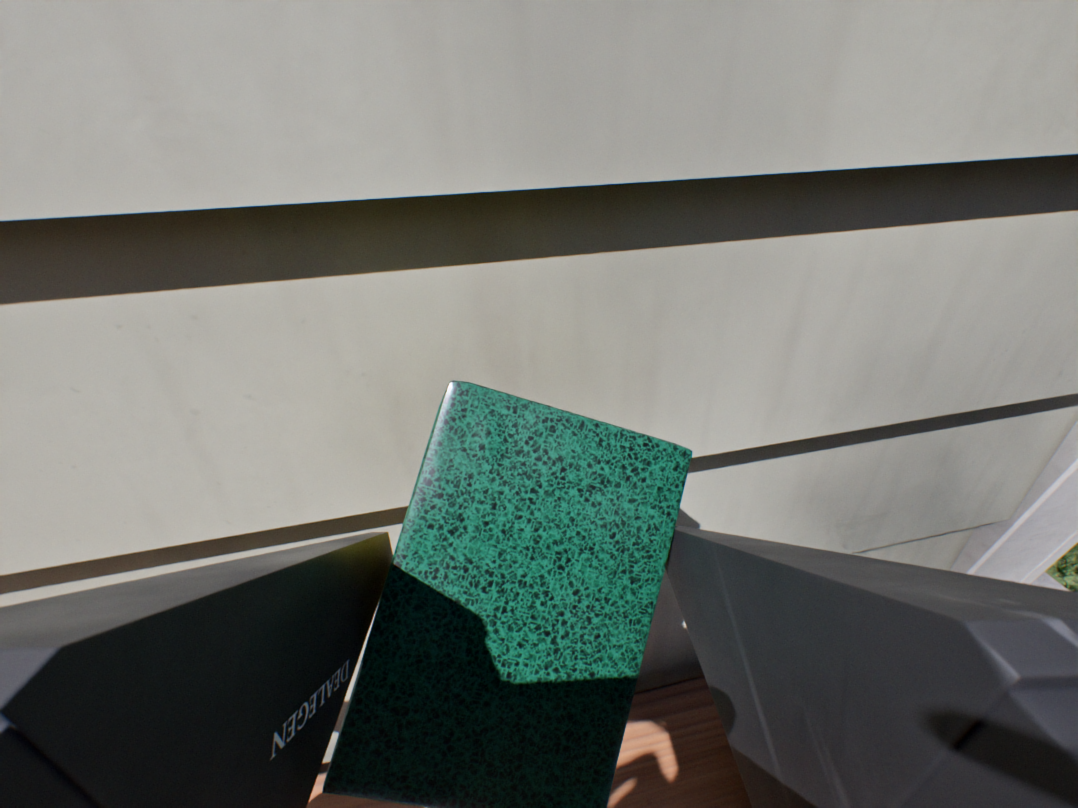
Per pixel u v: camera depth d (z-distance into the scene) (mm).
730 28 108
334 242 124
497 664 106
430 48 98
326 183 106
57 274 115
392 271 131
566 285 144
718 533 109
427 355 146
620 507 114
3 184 95
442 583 104
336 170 106
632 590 113
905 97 125
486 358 151
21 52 86
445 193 113
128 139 95
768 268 156
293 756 74
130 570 178
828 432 204
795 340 174
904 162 134
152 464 145
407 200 123
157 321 125
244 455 150
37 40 86
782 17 109
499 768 105
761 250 152
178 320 126
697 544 103
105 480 144
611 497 113
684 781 277
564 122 110
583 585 111
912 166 149
